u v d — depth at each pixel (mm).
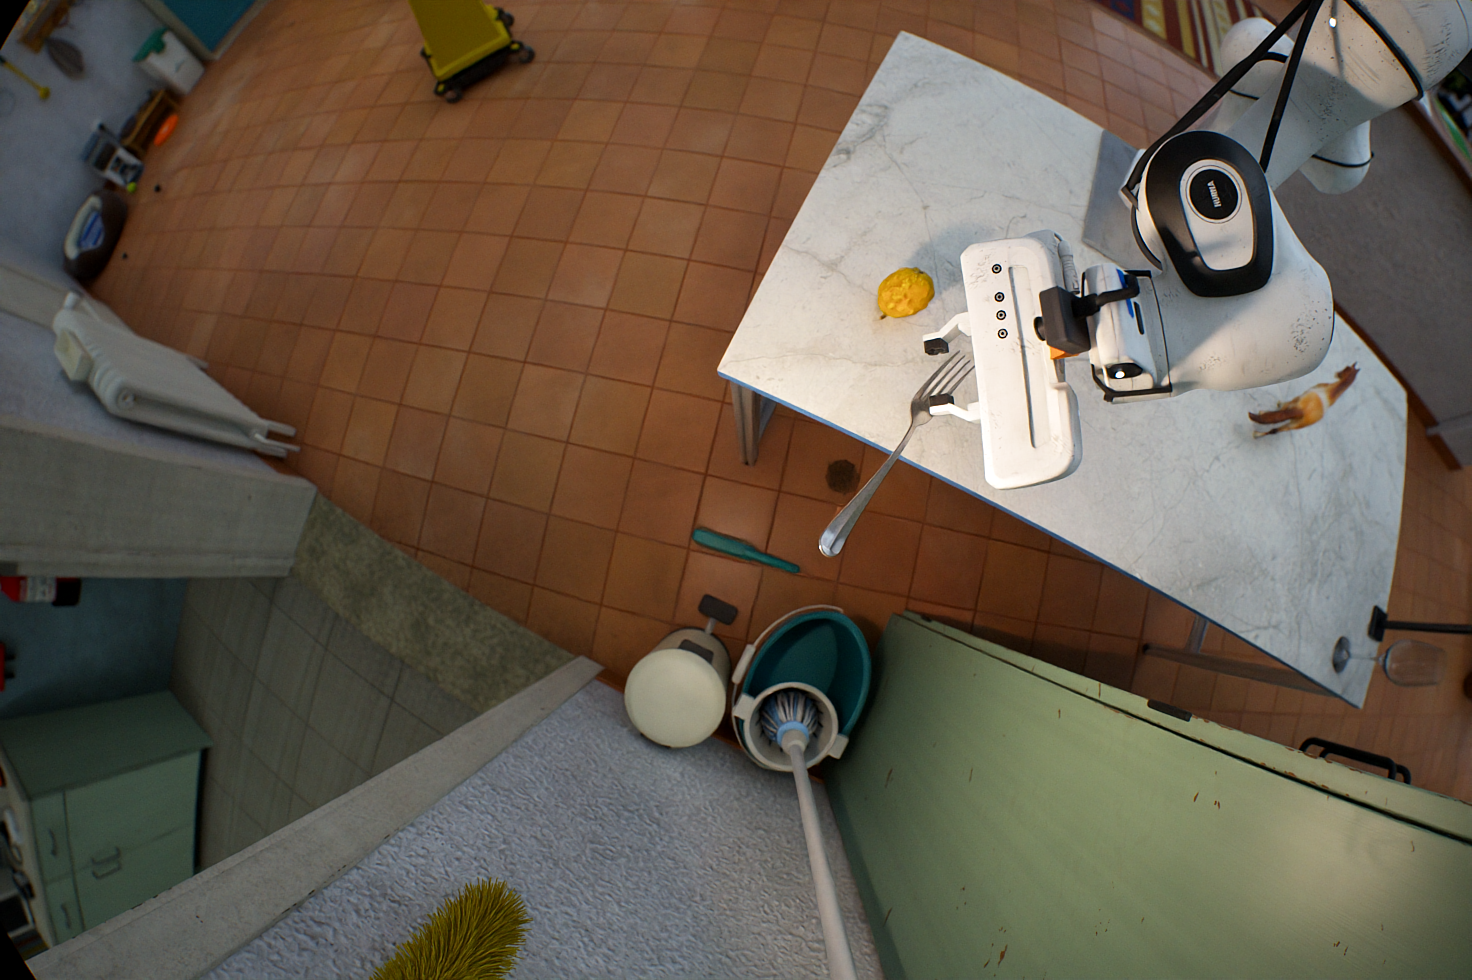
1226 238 235
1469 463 1312
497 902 339
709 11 1646
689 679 1036
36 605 710
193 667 1346
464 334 1484
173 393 934
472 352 1479
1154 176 259
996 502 658
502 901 342
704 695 1034
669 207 1531
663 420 1454
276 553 1317
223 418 1133
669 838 740
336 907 313
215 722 1323
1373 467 668
